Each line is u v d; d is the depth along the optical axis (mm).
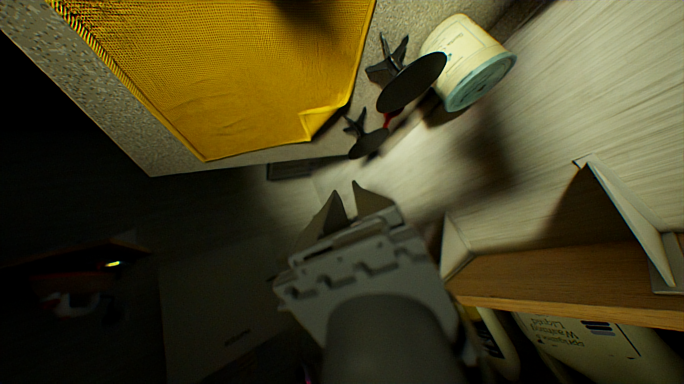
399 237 77
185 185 1039
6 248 699
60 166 865
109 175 923
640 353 233
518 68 356
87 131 971
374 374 53
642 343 233
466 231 501
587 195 317
